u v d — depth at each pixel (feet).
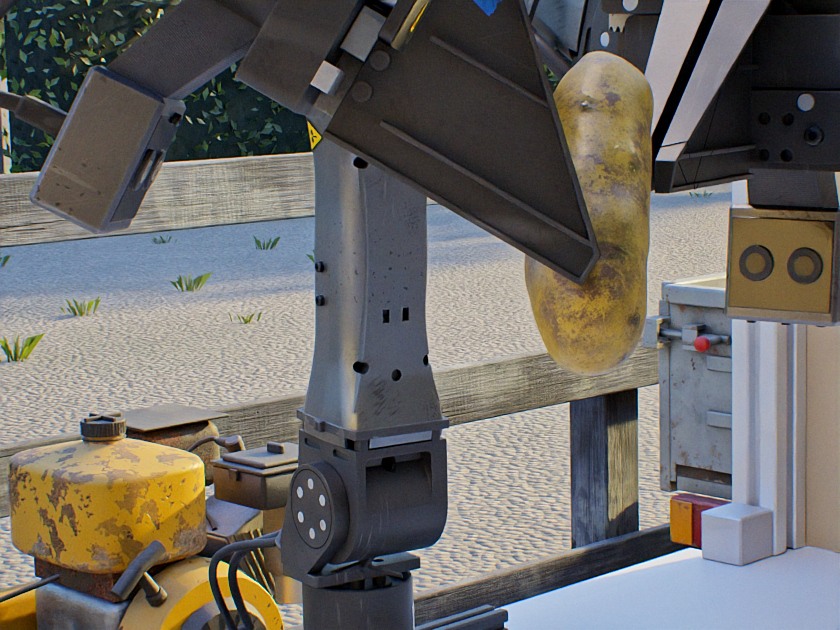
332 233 3.363
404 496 3.422
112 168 1.777
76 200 1.780
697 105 1.989
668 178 1.952
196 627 7.028
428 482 3.452
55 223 8.668
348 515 3.389
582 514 11.617
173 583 7.098
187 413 8.001
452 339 26.368
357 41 1.717
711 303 10.182
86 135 1.776
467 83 1.721
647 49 2.213
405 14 1.691
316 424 3.418
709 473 10.456
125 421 7.303
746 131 2.144
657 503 16.852
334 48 1.699
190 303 30.680
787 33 2.131
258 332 27.417
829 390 4.786
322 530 3.415
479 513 16.641
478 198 1.729
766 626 4.234
